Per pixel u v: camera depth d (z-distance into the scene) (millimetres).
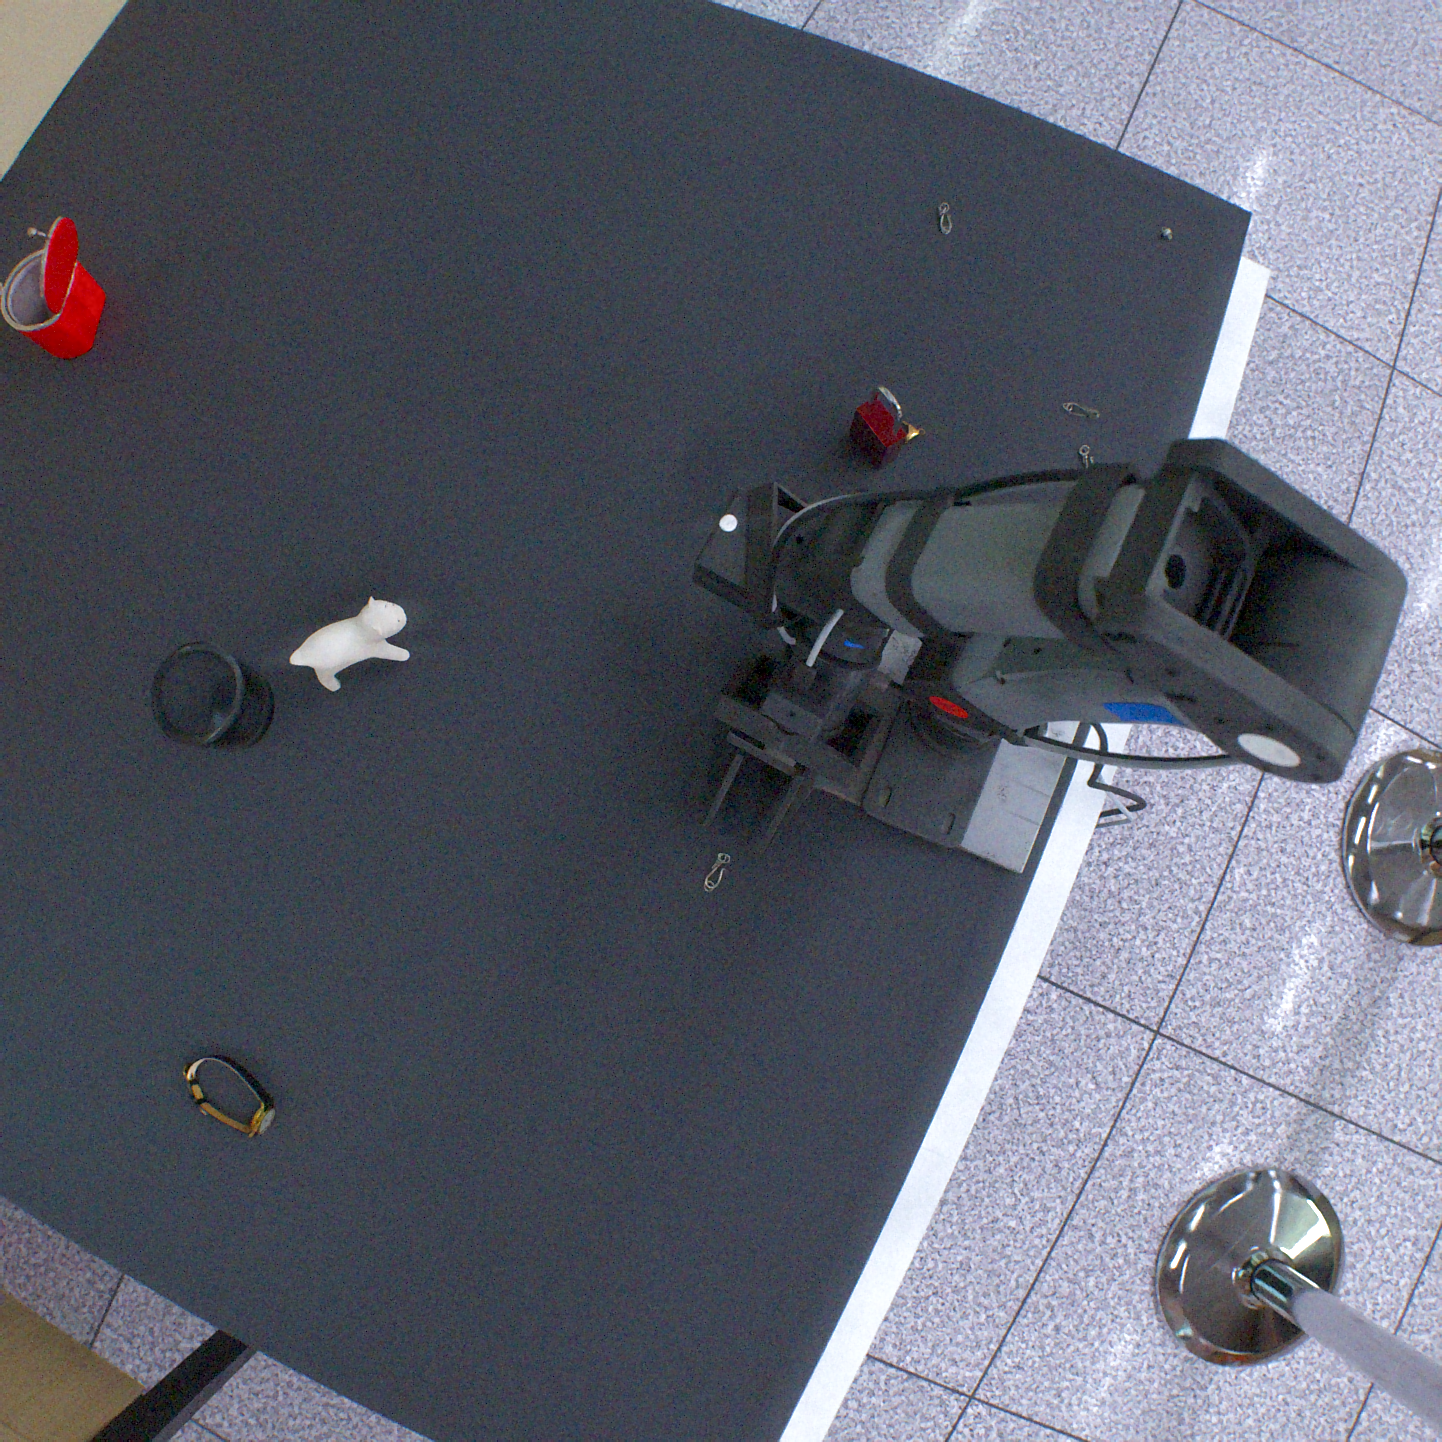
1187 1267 1398
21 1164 715
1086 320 833
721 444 812
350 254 841
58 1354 842
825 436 814
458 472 808
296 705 777
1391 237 1720
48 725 774
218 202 852
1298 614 382
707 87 870
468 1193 719
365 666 782
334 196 852
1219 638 367
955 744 724
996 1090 1477
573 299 833
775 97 868
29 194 858
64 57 861
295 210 850
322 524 801
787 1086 734
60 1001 738
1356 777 1553
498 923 752
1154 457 813
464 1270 709
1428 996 1495
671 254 840
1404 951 1507
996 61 1769
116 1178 716
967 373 823
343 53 880
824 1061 737
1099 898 1523
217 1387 971
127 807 764
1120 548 395
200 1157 720
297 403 818
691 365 823
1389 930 1495
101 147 865
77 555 797
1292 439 1647
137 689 779
